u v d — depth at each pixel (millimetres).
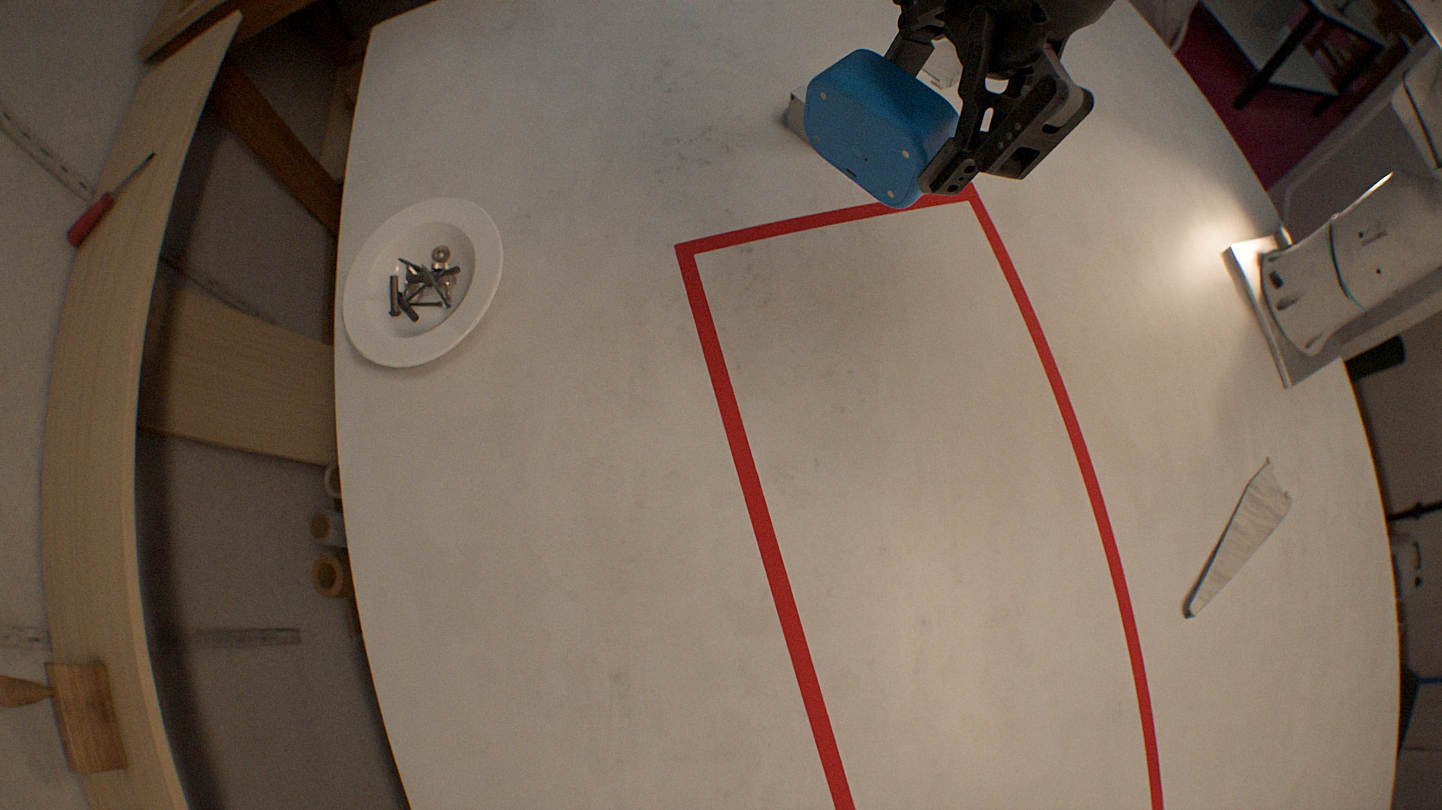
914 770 405
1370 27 1046
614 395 498
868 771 405
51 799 160
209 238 763
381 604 438
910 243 546
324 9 1064
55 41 282
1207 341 524
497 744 406
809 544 463
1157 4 1353
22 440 300
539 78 613
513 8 660
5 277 275
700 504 471
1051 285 537
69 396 351
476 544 457
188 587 568
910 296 529
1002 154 213
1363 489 467
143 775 245
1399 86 236
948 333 519
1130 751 398
